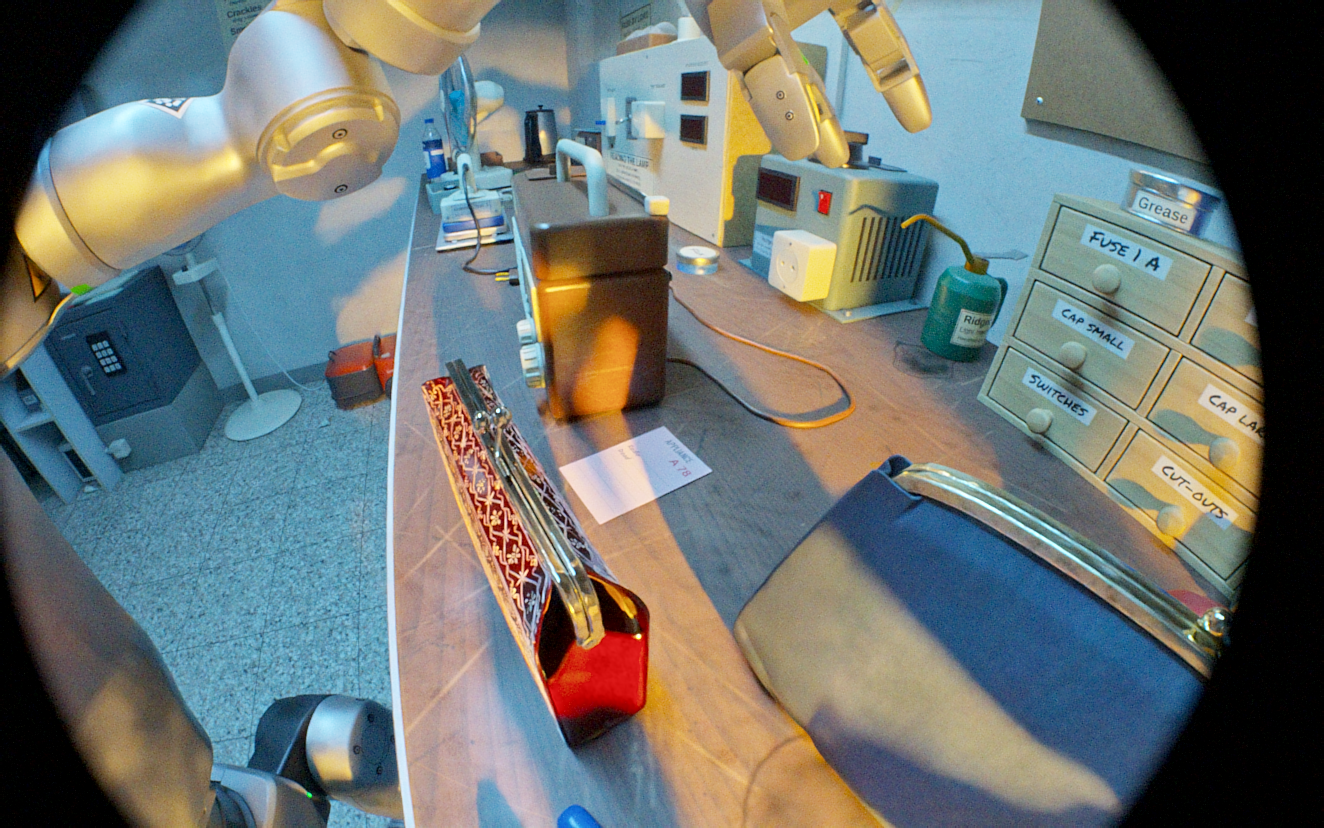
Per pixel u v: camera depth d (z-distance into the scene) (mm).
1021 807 86
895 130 554
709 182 719
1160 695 61
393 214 1872
